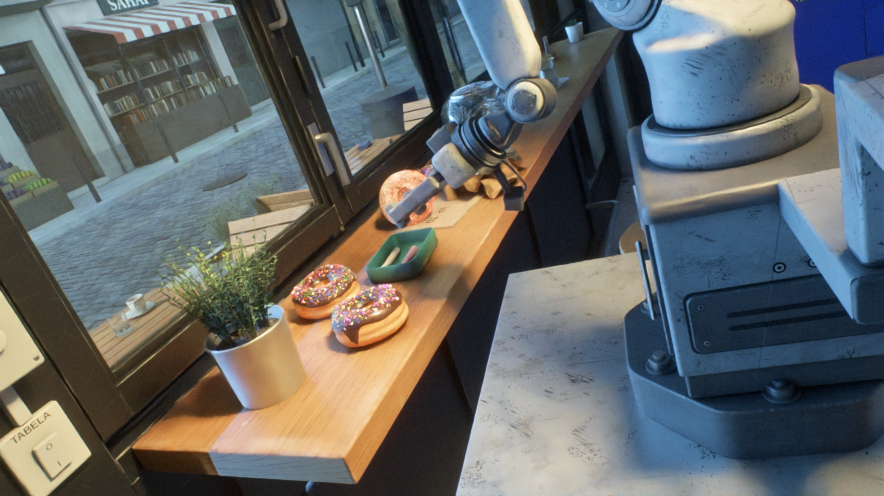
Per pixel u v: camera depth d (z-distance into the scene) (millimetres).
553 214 2581
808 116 423
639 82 4391
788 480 446
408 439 1367
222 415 759
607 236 2633
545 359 667
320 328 894
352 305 834
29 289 680
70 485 692
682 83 434
